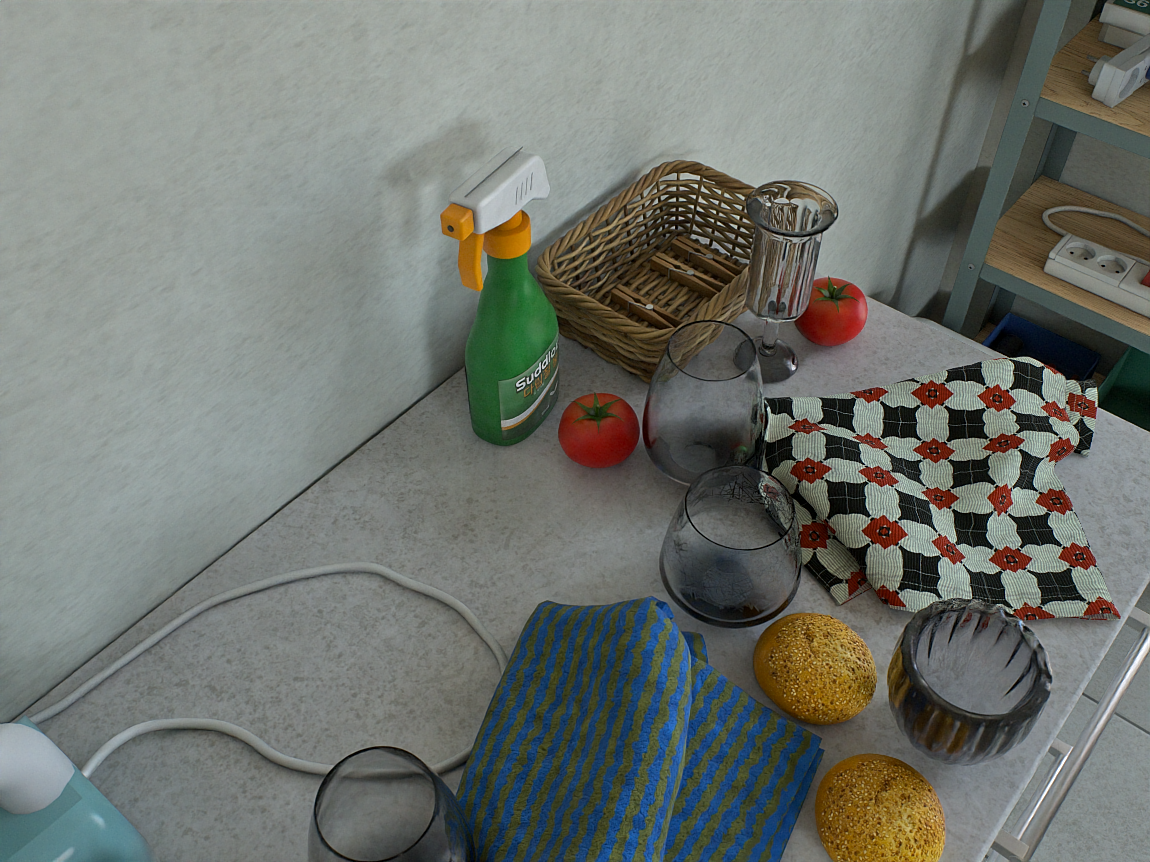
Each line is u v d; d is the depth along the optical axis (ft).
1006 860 3.259
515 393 2.651
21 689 2.298
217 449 2.410
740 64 3.392
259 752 2.240
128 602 2.423
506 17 2.466
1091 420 2.829
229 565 2.557
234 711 2.315
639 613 2.197
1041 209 5.461
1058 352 6.076
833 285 2.969
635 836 1.944
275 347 2.398
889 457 2.695
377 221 2.458
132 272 2.013
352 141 2.282
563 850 1.947
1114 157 5.402
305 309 2.414
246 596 2.501
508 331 2.553
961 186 5.879
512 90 2.604
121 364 2.094
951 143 5.392
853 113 4.264
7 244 1.796
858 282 5.305
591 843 1.939
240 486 2.527
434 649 2.411
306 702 2.328
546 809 2.033
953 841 2.131
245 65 1.988
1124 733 5.127
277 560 2.566
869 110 4.375
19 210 1.784
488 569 2.548
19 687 2.291
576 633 2.257
